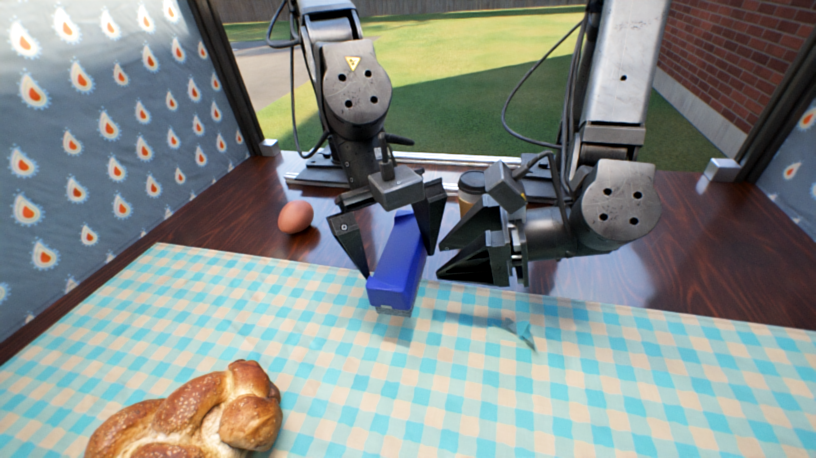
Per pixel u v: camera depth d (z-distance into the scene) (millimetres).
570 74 433
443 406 379
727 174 681
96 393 420
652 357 408
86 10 552
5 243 487
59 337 492
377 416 376
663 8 333
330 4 362
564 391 383
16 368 456
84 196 576
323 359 435
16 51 478
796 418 346
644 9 338
